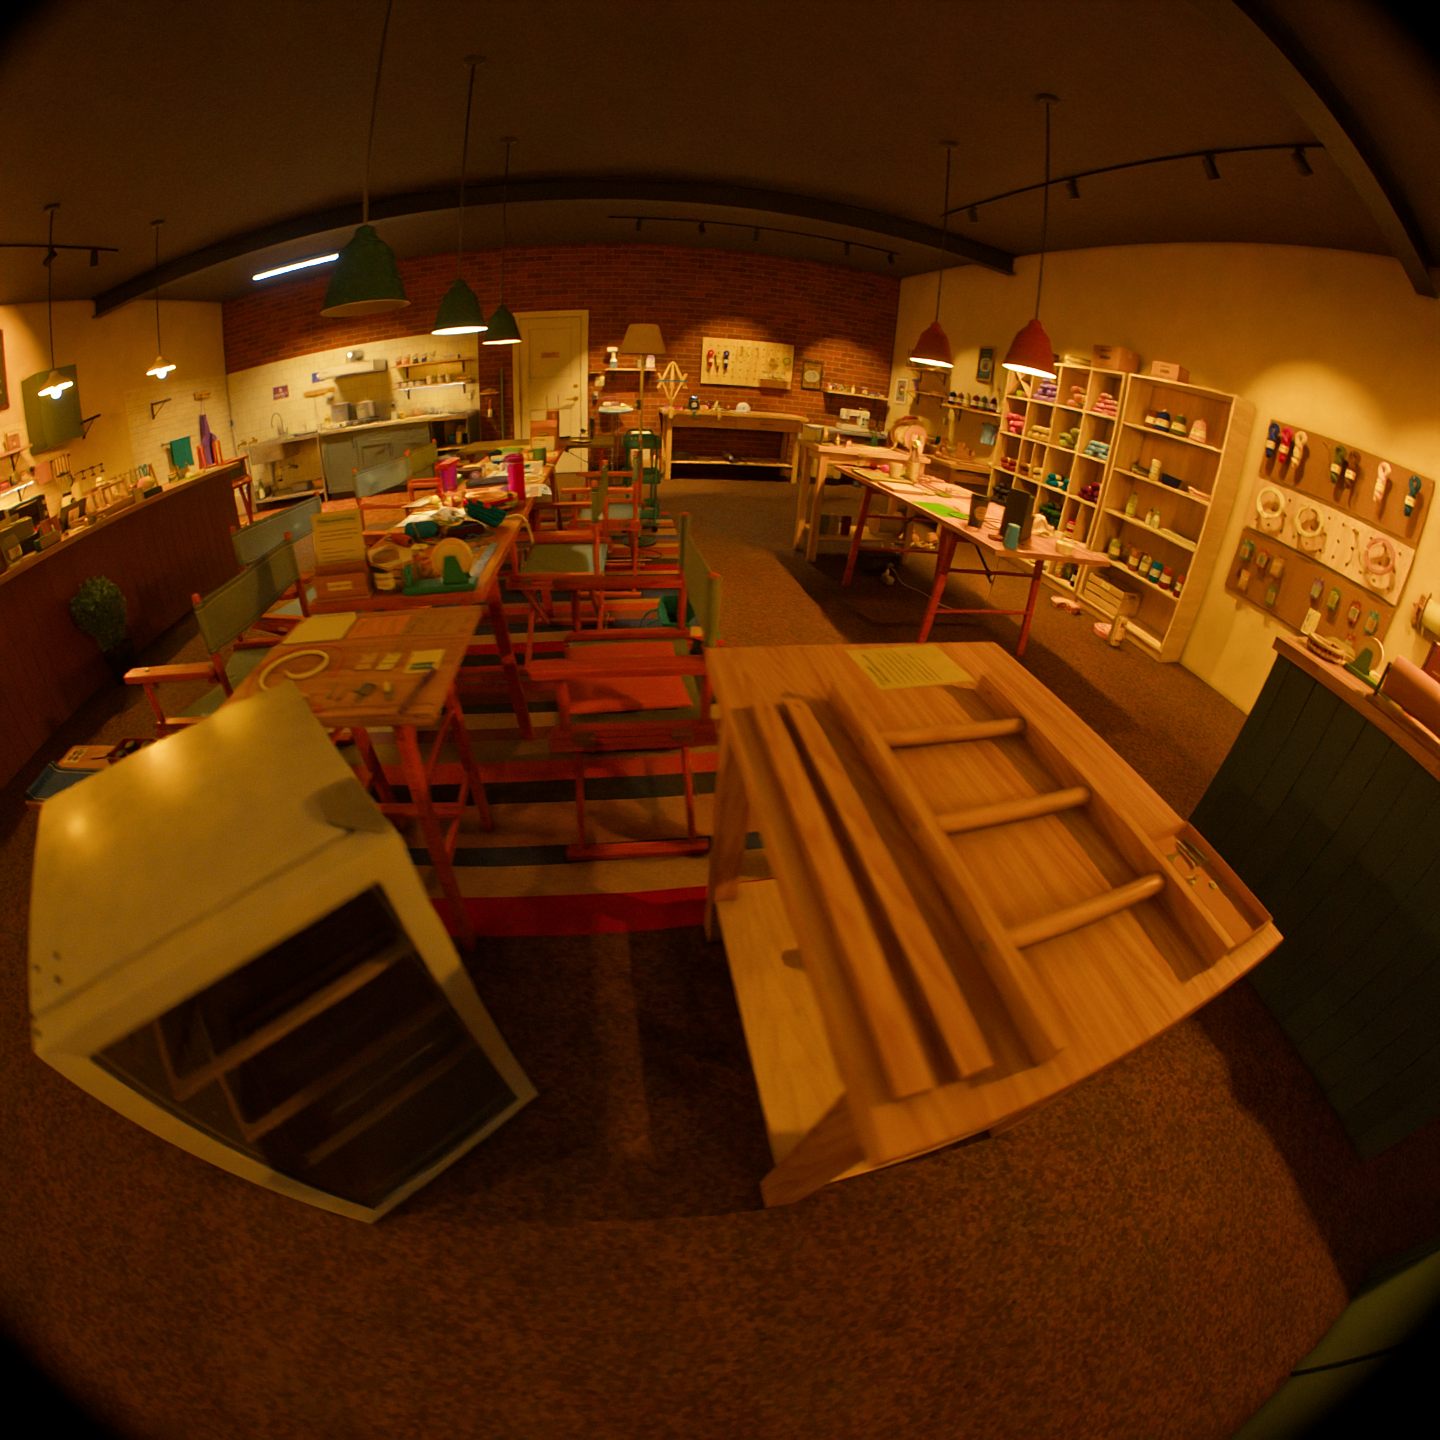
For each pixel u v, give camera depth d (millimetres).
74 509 1822
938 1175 789
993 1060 369
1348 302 1158
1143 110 1049
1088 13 640
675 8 1124
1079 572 3640
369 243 1019
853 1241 686
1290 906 947
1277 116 570
